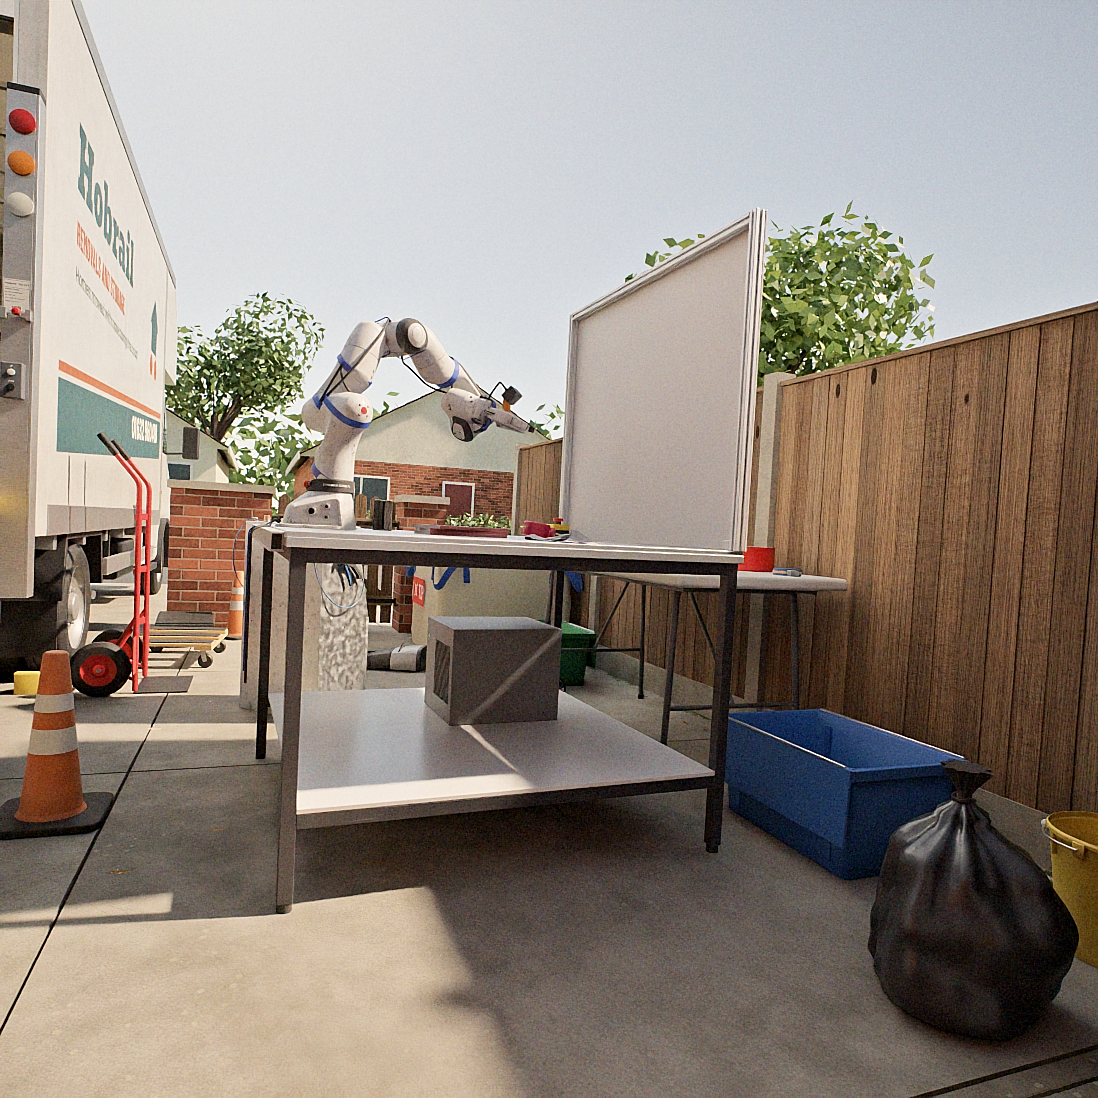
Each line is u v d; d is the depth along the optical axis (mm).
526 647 2480
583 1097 1159
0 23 3065
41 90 2878
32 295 2828
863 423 2797
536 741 2271
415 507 5911
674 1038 1307
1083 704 2023
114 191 4201
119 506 4719
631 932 1648
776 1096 1183
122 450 3764
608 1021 1343
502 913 1700
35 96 2797
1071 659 2055
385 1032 1283
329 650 3237
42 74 2876
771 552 2968
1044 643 2127
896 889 1454
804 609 3059
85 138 3493
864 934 1691
